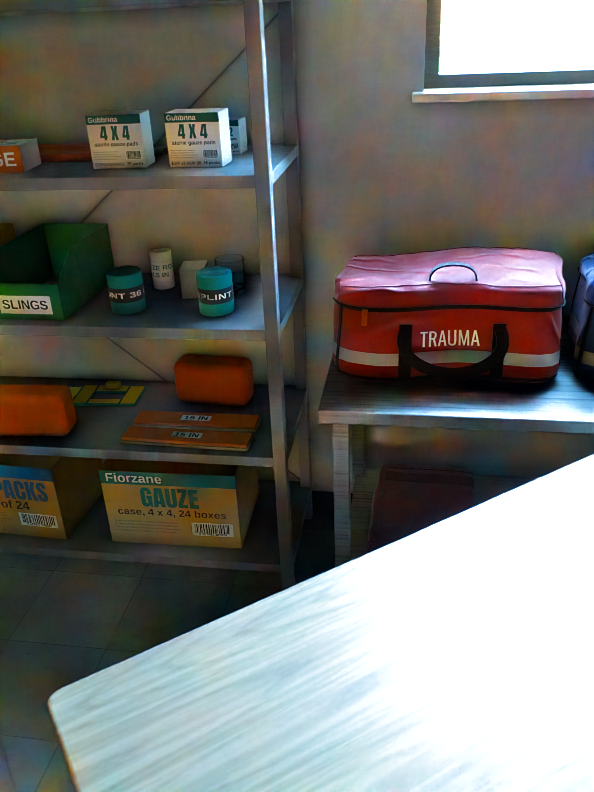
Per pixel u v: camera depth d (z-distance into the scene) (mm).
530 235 2061
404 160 2019
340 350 1817
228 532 2236
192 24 1940
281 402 1920
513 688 1030
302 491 2517
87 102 2078
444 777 915
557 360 1746
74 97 2077
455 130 1963
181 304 2023
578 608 1161
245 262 2229
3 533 2378
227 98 2014
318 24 1894
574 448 2352
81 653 2093
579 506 1396
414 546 1312
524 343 1720
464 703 1011
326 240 2158
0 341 2498
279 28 1879
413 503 2144
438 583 1225
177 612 2222
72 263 1979
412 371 1783
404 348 1733
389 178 2047
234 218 2170
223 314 1928
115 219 2228
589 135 1918
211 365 2235
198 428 2158
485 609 1168
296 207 2089
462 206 2052
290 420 2190
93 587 2337
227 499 2177
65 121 2112
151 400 2344
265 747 964
